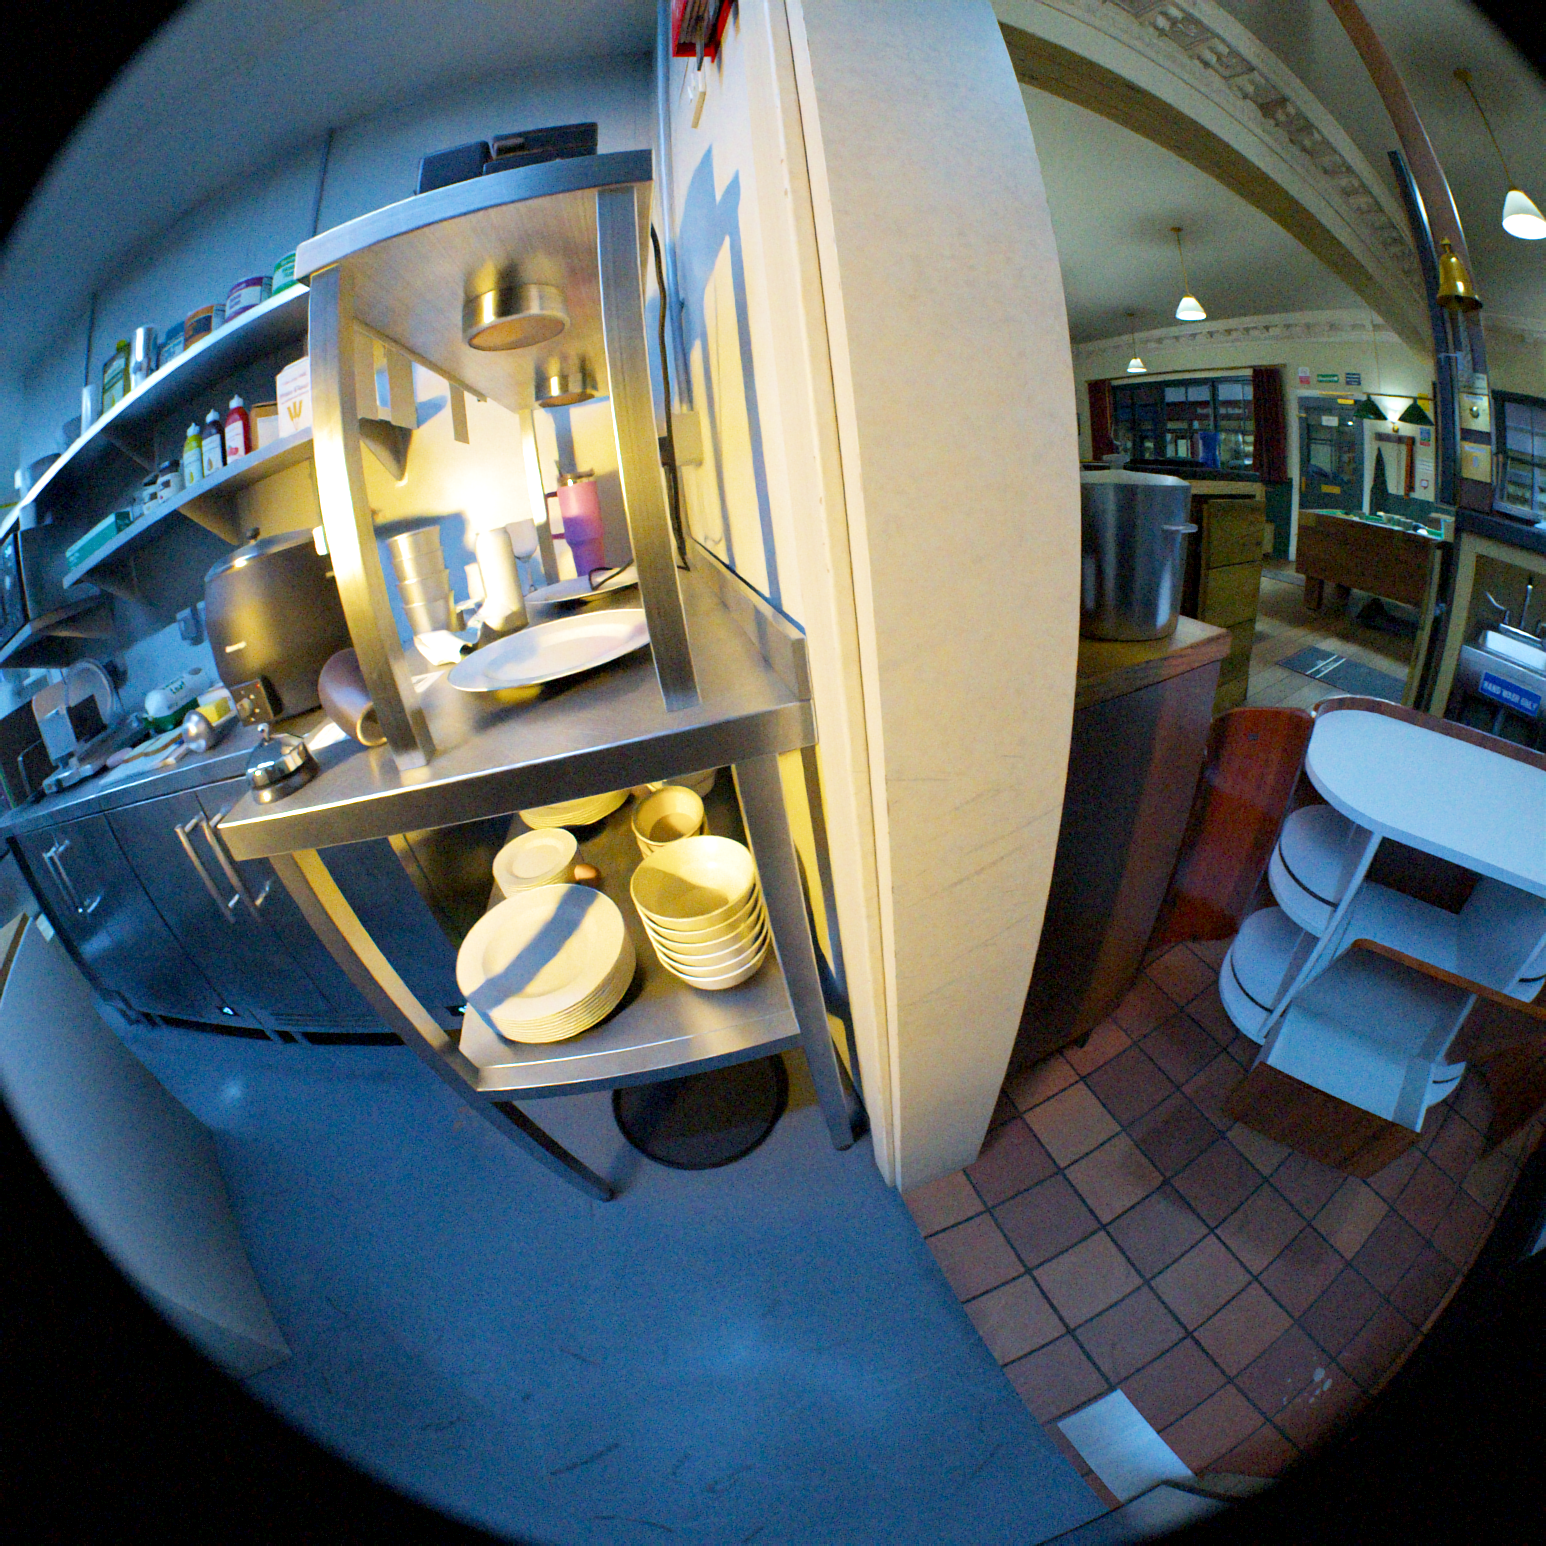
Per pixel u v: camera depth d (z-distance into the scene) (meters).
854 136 0.195
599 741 0.378
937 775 0.336
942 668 0.312
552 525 1.211
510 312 0.394
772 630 0.451
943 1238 0.559
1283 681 2.272
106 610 0.624
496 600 0.726
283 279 0.565
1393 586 2.431
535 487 1.040
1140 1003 0.949
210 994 0.554
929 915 0.379
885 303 0.234
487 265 0.327
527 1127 0.521
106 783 0.397
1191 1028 0.843
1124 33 0.724
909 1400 0.257
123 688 0.721
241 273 0.584
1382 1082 0.438
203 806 0.511
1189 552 1.562
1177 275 3.569
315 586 0.632
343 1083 0.717
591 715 0.425
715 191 0.415
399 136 0.639
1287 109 0.807
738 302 0.416
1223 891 0.962
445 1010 0.850
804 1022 0.569
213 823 0.504
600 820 1.048
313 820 0.299
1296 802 0.871
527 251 0.329
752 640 0.570
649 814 0.869
